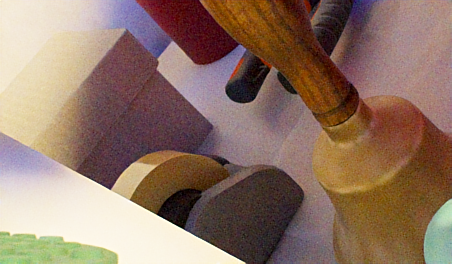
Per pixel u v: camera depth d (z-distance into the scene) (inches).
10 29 18.66
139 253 4.73
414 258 8.11
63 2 19.44
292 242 10.80
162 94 14.22
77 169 13.18
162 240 5.08
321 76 7.21
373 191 7.68
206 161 10.68
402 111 7.95
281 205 10.86
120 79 13.34
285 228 11.02
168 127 14.43
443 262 4.46
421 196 7.76
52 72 14.82
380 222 8.02
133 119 13.85
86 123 12.99
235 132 14.42
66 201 4.49
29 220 4.14
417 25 12.58
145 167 10.20
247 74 13.67
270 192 10.67
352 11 14.60
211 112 15.81
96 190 4.97
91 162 13.36
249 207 10.39
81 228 4.43
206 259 5.42
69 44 15.51
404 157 7.54
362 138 7.76
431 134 7.87
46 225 4.22
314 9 15.87
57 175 4.66
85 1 19.84
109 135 13.54
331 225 10.44
